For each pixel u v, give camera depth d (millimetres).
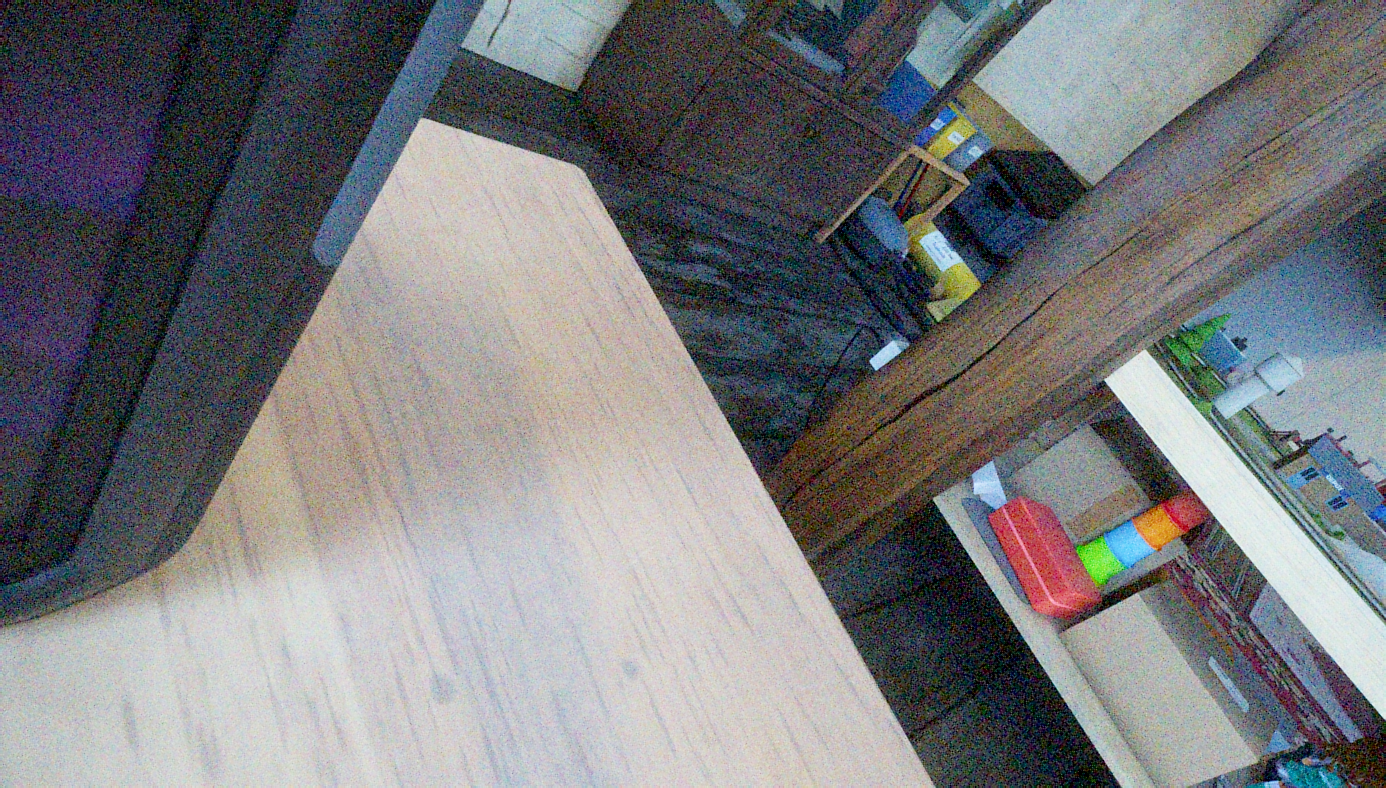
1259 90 1035
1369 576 1232
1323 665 4300
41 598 66
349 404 111
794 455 1517
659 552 134
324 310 119
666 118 2216
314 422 106
